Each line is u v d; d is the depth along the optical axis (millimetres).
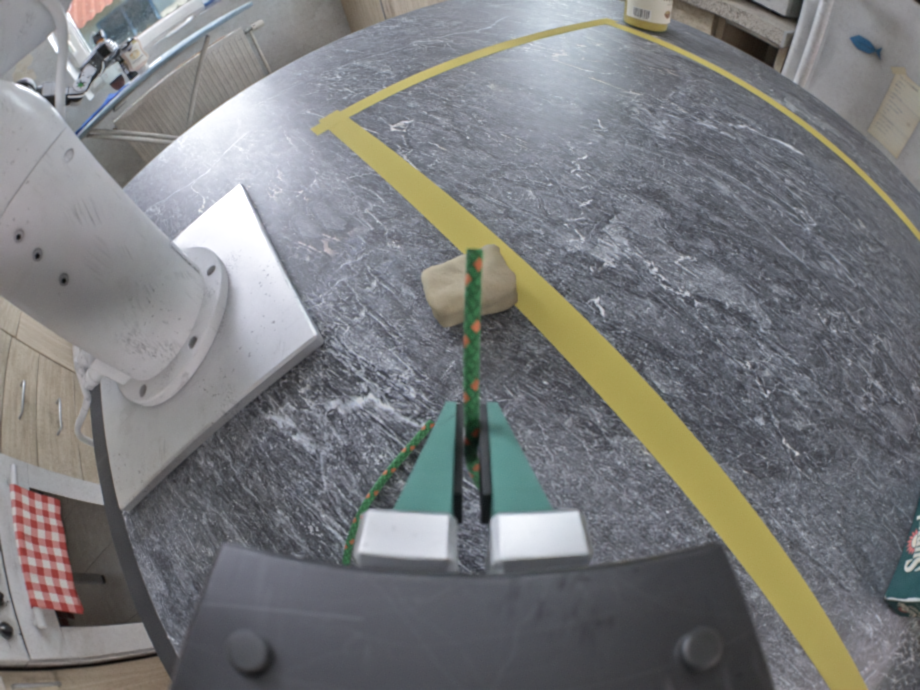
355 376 188
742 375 160
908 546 82
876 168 217
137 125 1117
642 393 165
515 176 235
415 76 325
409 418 176
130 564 153
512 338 186
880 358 143
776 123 249
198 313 198
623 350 176
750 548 124
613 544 139
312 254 229
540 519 61
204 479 173
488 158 246
